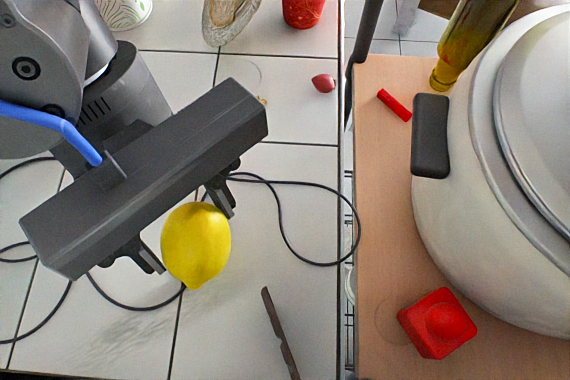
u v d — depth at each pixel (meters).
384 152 0.433
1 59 0.122
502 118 0.249
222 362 0.350
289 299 0.371
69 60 0.130
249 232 0.398
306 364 0.349
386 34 1.562
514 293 0.271
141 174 0.178
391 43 1.543
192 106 0.197
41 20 0.125
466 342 0.355
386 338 0.357
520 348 0.352
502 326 0.360
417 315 0.328
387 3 1.630
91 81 0.204
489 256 0.268
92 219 0.168
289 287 0.376
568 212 0.220
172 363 0.350
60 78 0.131
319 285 0.376
